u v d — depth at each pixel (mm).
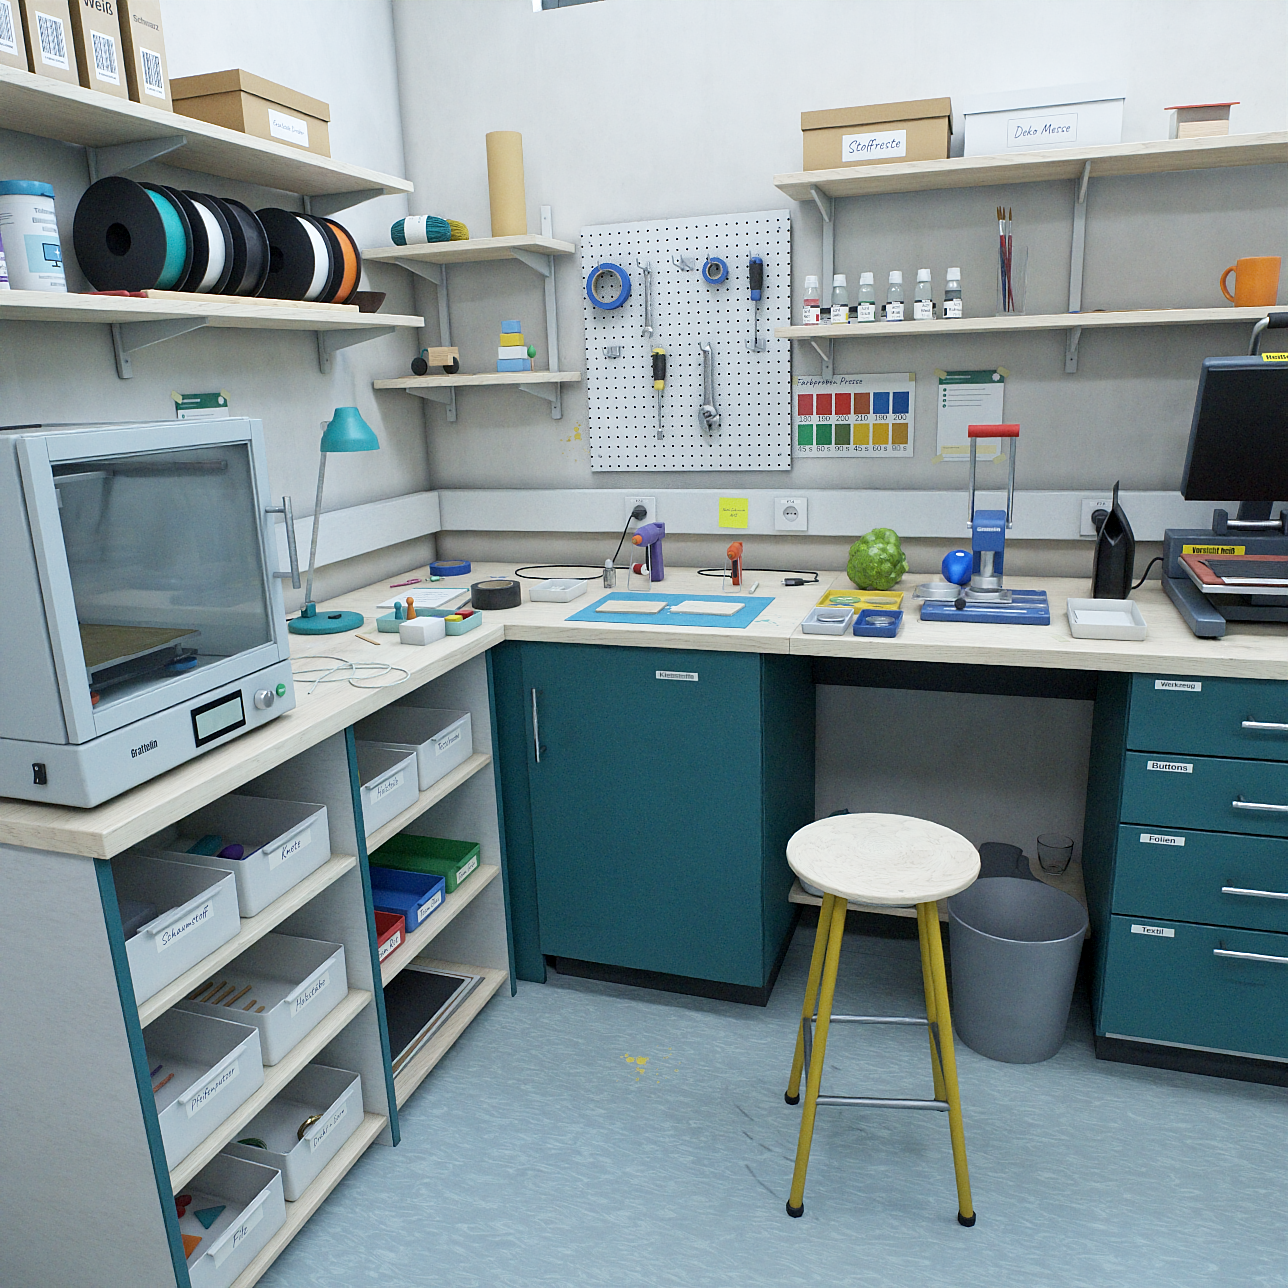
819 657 2674
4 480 1199
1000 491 2479
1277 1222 1723
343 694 1779
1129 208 2280
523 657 2282
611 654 2211
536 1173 1908
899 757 2766
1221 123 2030
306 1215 1740
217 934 1535
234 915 1567
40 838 1289
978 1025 2170
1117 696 2062
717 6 2448
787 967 2543
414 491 2935
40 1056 1416
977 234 2392
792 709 2453
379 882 2272
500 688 2341
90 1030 1366
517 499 2873
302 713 1683
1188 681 1854
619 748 2261
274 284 2126
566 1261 1712
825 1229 1757
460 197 2771
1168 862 1944
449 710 2298
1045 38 2250
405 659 1989
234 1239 1597
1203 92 2181
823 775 2849
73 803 1296
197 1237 1685
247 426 1526
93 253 1764
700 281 2600
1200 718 1863
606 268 2633
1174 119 2070
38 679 1262
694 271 2598
